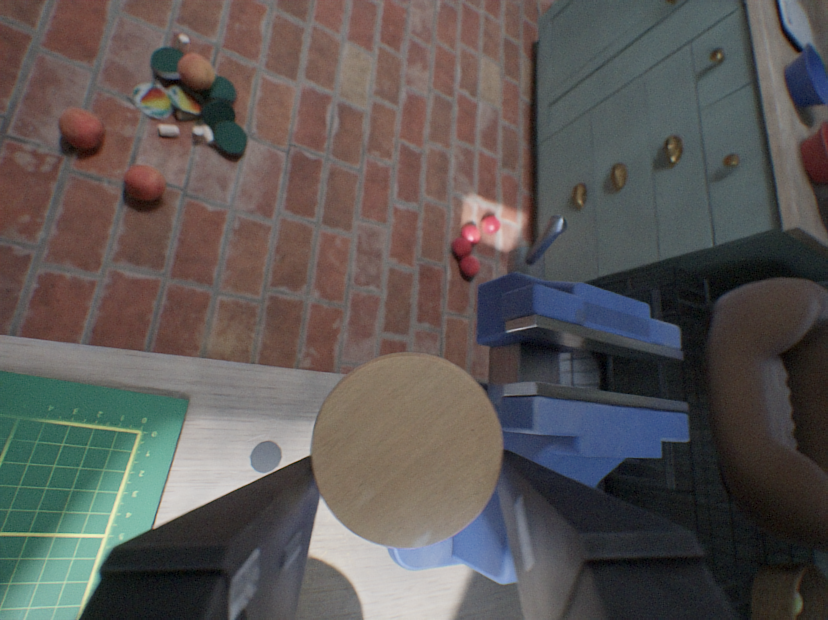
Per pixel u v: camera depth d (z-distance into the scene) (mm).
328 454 154
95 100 1005
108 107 1017
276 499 116
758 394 904
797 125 1036
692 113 1175
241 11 1243
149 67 1081
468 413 157
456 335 1443
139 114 1050
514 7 1966
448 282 1467
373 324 1285
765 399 914
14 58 937
